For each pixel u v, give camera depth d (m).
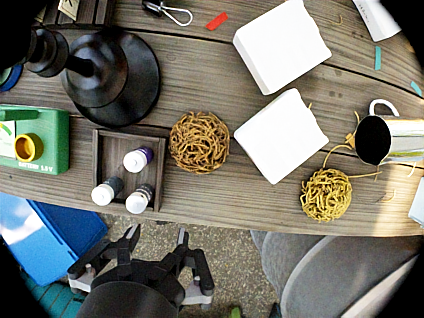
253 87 0.278
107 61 0.194
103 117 0.252
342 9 0.260
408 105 0.295
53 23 0.219
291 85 0.280
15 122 0.234
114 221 1.161
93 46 0.190
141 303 0.120
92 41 0.193
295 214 0.323
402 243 0.471
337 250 0.569
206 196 0.307
